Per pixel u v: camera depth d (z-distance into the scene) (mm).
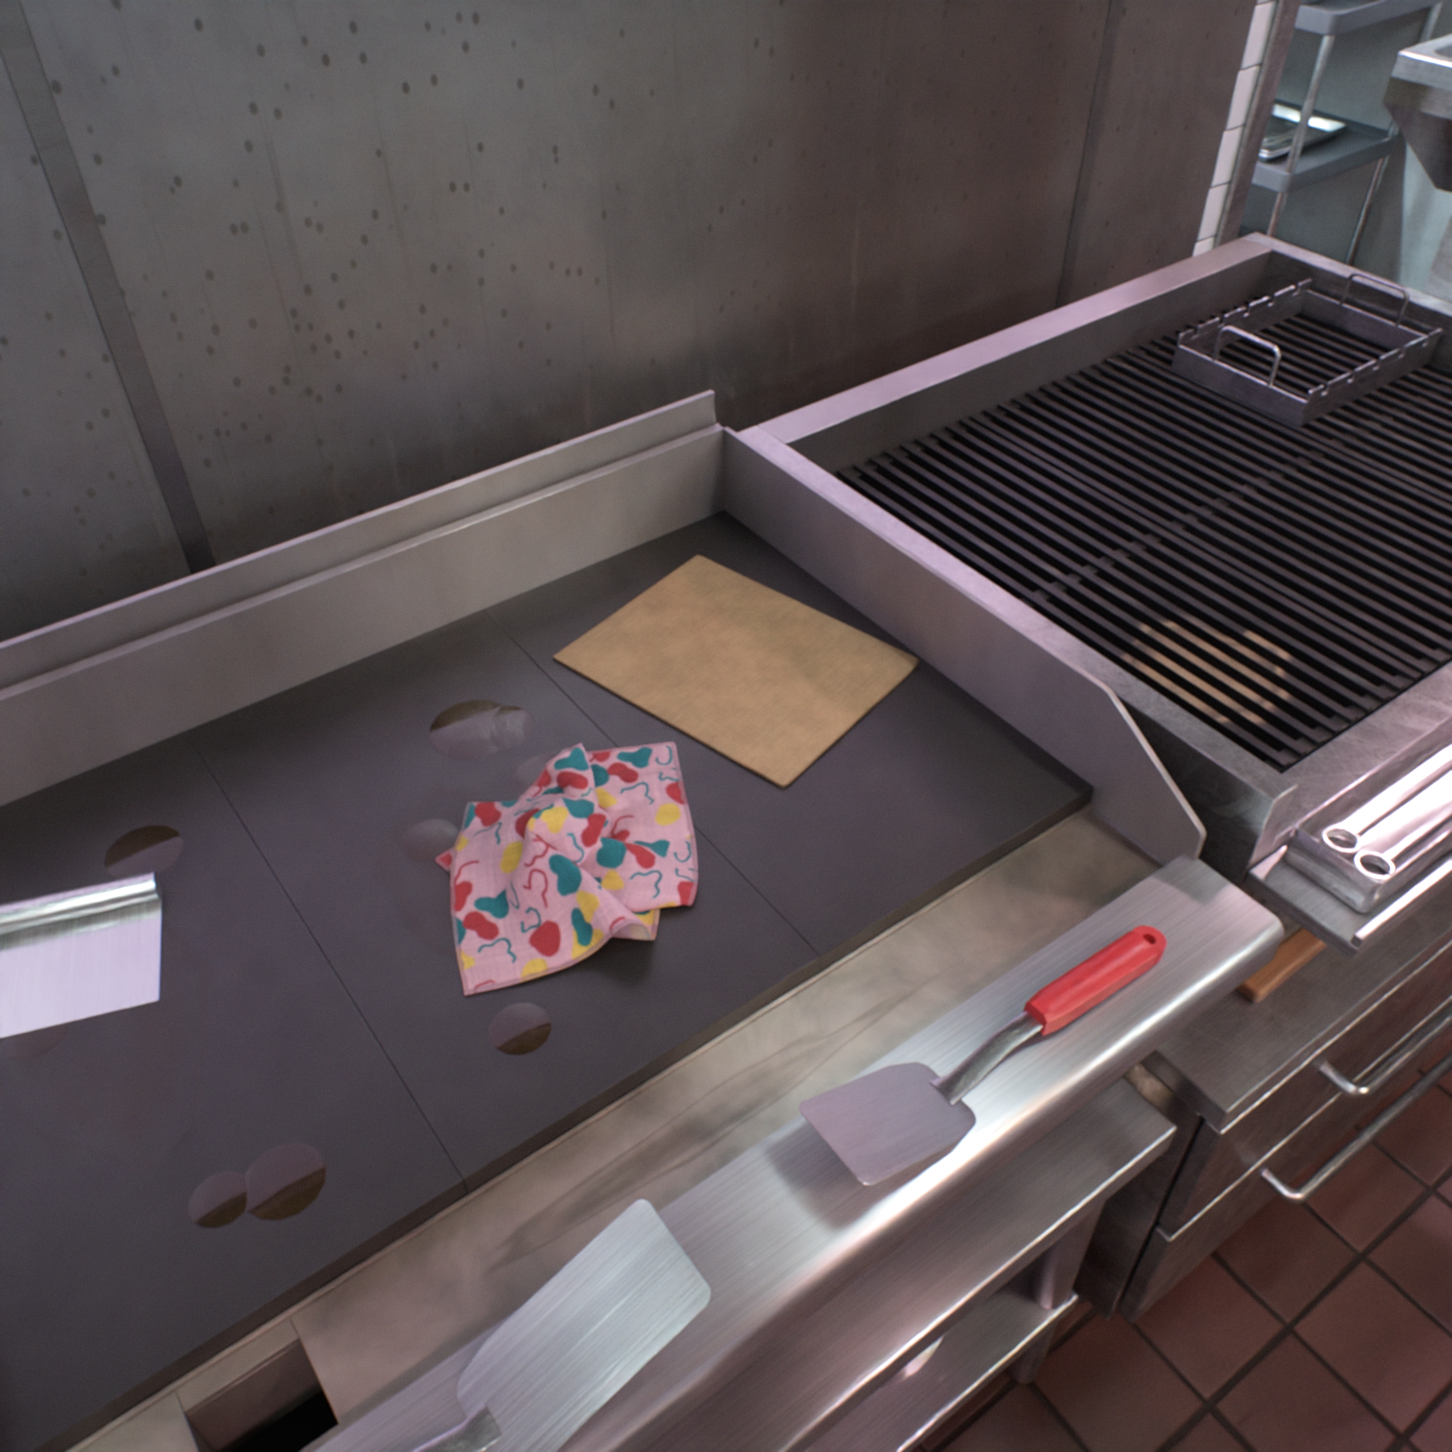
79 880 1029
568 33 1180
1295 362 1645
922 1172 838
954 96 1495
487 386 1332
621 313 1382
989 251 1674
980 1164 854
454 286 1249
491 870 1020
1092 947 970
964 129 1532
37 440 1099
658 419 1318
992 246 1672
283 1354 788
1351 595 1282
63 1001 942
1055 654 1069
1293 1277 1707
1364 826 1061
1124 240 1829
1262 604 1272
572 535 1304
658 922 991
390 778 1111
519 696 1188
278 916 1000
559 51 1184
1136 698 1080
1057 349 1590
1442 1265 1719
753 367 1539
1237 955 967
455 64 1134
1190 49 1692
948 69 1468
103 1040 919
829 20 1338
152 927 991
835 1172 839
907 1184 832
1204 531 1367
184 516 1212
